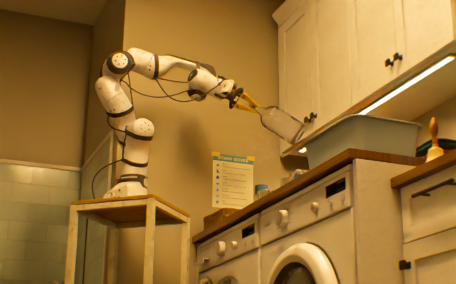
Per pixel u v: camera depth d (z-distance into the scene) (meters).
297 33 4.044
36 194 4.363
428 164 2.322
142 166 3.422
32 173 4.392
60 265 4.296
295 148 3.945
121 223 3.592
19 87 4.522
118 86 3.504
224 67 4.132
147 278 3.074
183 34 4.100
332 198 2.573
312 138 2.783
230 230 3.385
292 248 2.703
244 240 3.215
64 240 4.345
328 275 2.483
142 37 4.006
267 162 4.057
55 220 4.359
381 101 3.306
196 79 3.546
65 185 4.440
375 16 3.331
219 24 4.201
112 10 4.327
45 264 4.267
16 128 4.443
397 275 2.406
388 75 3.158
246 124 4.079
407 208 2.437
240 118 4.076
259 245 3.098
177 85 3.998
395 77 3.108
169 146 3.880
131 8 4.032
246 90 4.140
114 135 3.871
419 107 3.402
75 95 4.634
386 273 2.393
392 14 3.190
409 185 2.443
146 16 4.051
